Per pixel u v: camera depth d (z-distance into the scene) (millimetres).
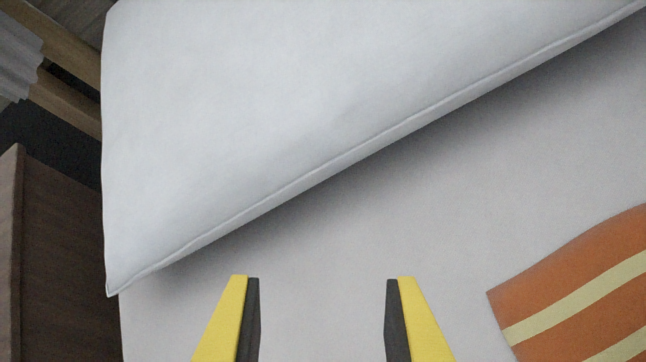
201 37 645
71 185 1156
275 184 612
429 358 106
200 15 656
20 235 987
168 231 644
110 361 1047
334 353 595
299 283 644
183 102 631
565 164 542
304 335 619
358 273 612
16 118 1241
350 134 578
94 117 1212
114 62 736
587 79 557
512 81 598
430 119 585
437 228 585
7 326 891
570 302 496
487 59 529
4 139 1273
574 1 492
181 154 622
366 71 547
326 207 660
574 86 562
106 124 726
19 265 958
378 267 603
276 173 603
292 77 576
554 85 573
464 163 594
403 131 589
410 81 543
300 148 586
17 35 881
